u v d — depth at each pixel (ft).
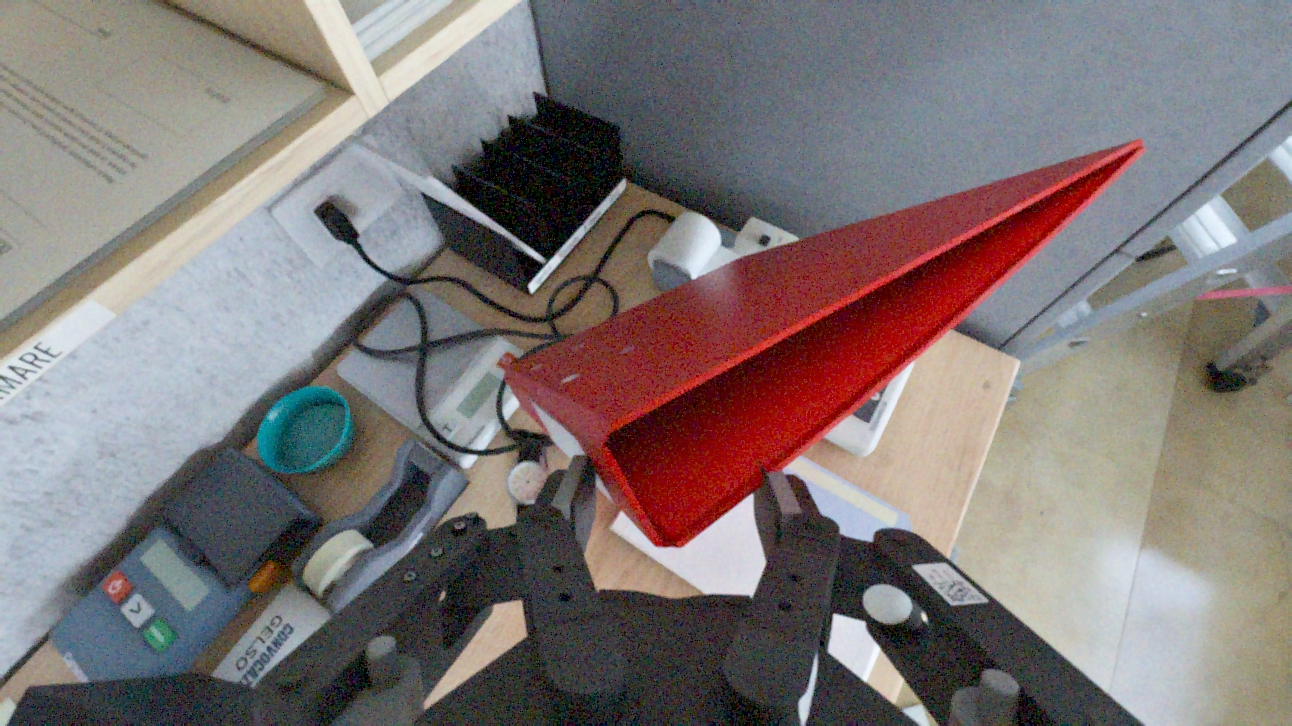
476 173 2.038
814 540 0.402
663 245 1.745
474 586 0.422
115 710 1.030
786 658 0.261
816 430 0.546
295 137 0.671
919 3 1.246
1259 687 3.568
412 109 1.747
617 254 2.092
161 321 1.403
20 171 0.651
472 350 1.812
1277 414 4.464
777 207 1.995
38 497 1.356
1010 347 1.866
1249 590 3.853
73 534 1.475
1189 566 3.950
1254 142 1.100
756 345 0.519
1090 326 3.706
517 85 2.104
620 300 1.986
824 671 0.287
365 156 1.649
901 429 1.692
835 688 0.276
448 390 1.744
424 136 1.840
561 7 1.863
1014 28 1.180
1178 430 4.443
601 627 0.284
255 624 1.503
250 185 0.648
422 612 0.354
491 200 1.938
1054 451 4.410
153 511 1.646
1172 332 4.881
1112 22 1.083
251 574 1.479
